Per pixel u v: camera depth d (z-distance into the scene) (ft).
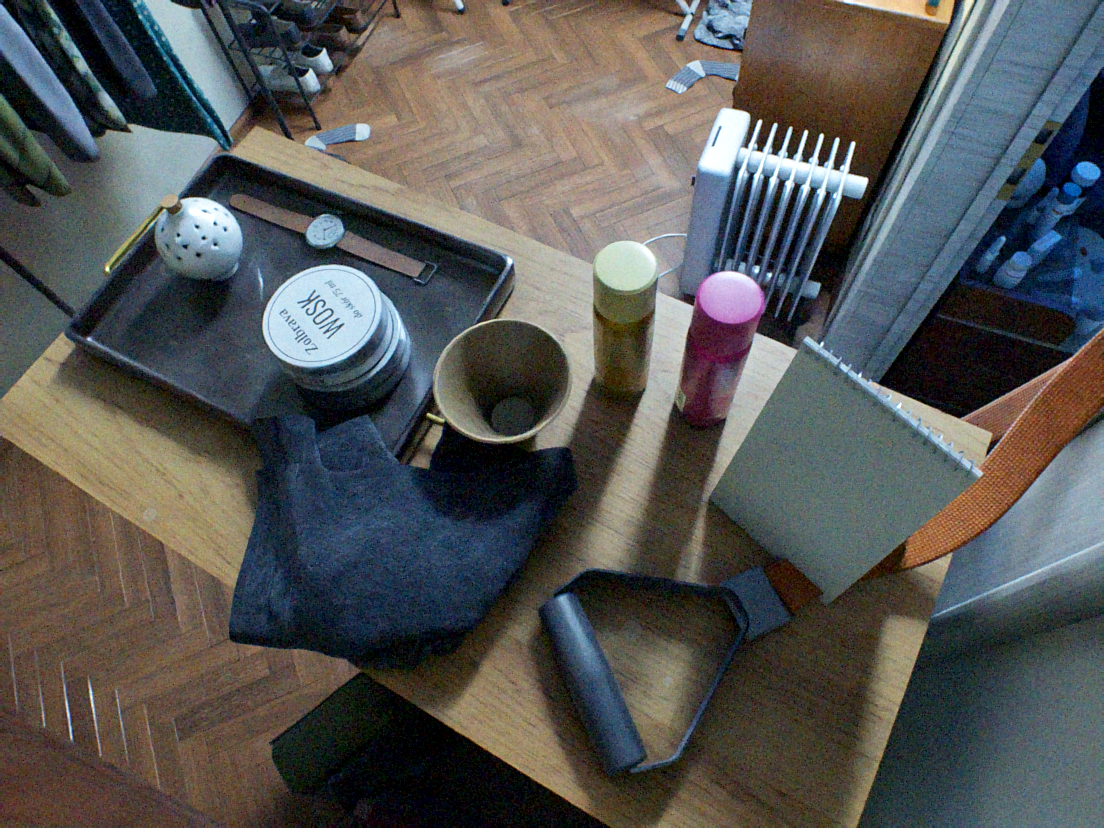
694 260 6.949
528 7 9.950
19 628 6.615
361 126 9.086
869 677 1.648
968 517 1.643
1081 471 1.494
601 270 1.555
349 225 2.277
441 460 1.896
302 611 1.659
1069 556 1.380
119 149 7.680
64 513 7.089
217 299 2.184
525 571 1.798
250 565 1.812
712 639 1.704
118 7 5.622
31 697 6.341
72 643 6.531
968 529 1.634
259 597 1.764
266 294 2.181
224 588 6.680
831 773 1.568
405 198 2.338
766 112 6.501
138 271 2.224
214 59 8.513
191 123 6.842
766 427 1.548
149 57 6.104
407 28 9.903
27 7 4.679
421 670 1.710
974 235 4.849
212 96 8.666
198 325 2.147
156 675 6.372
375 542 1.673
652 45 9.484
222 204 2.347
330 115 9.256
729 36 9.314
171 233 1.996
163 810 5.448
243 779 5.970
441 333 2.086
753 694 1.647
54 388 2.104
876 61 5.688
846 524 1.519
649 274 1.544
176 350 2.113
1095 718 1.279
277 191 2.351
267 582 1.768
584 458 1.918
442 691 1.687
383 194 2.350
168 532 1.893
